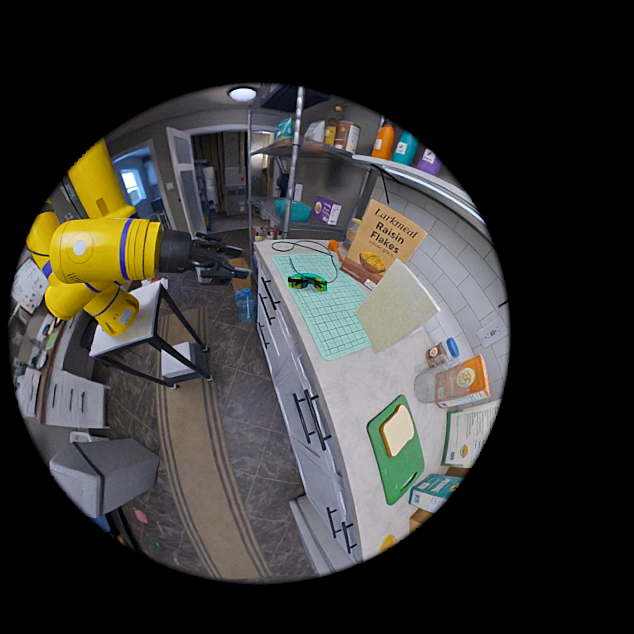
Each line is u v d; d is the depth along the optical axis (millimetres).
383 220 258
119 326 383
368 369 303
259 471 798
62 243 54
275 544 401
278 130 291
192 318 1457
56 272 64
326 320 371
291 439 806
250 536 455
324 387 286
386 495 129
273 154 602
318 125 235
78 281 101
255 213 3050
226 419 1001
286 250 542
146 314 444
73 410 484
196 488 681
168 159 1010
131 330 409
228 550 344
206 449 865
